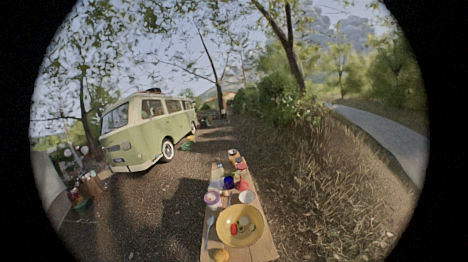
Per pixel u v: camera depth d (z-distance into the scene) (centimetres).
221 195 68.5
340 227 30.1
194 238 66.6
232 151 99.0
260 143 219.6
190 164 215.2
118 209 81.0
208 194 58.7
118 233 46.0
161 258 39.6
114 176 171.4
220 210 55.6
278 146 165.8
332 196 55.0
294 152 128.0
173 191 135.9
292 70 337.8
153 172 191.8
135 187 139.7
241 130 377.2
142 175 181.6
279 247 47.9
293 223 62.3
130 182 153.6
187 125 384.8
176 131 286.2
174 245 56.1
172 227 76.5
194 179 163.2
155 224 76.2
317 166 87.3
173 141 269.8
